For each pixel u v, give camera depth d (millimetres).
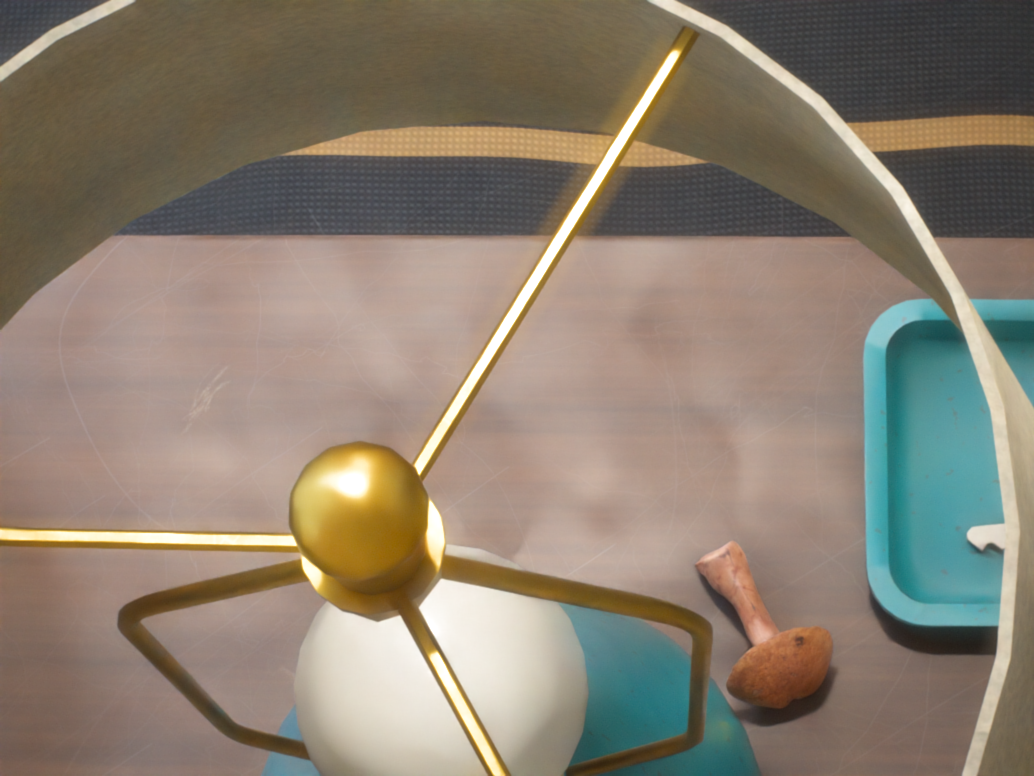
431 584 386
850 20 1592
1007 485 374
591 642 697
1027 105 1570
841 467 879
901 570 863
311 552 365
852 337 891
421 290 905
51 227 545
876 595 847
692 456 883
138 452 894
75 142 484
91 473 893
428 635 382
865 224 536
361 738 477
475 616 478
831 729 854
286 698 867
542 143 1580
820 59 1586
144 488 891
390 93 558
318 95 546
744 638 864
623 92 527
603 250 905
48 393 902
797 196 586
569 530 878
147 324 907
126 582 882
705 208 1562
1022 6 1588
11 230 517
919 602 846
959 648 859
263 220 1576
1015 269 895
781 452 881
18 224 516
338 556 364
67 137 474
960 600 858
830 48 1587
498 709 475
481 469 886
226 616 876
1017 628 373
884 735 852
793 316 895
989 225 1548
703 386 889
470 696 473
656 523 877
